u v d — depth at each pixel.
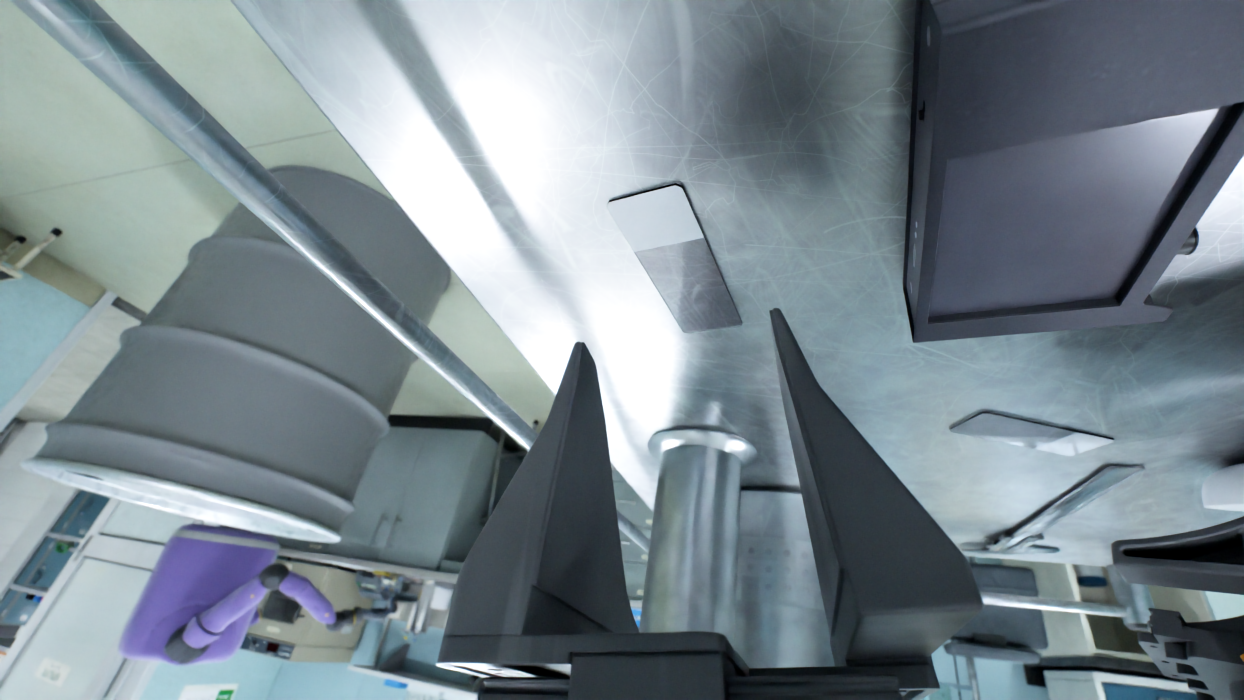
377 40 0.120
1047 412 0.227
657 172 0.143
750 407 0.266
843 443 0.104
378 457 2.719
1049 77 0.083
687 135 0.131
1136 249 0.115
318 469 1.102
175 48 1.052
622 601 0.152
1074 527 0.367
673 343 0.222
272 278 1.130
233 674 2.555
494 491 2.635
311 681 2.717
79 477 1.109
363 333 1.237
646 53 0.114
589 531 0.134
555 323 0.221
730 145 0.132
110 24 0.084
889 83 0.112
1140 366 0.188
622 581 0.154
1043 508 0.340
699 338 0.215
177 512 1.301
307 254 0.126
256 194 0.111
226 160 0.104
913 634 0.095
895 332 0.192
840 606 0.109
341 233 1.253
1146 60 0.079
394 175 0.158
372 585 2.536
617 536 0.154
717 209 0.152
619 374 0.254
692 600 0.257
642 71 0.118
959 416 0.242
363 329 1.238
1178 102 0.083
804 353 0.214
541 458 0.123
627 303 0.200
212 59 1.064
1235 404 0.200
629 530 0.384
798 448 0.124
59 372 3.210
